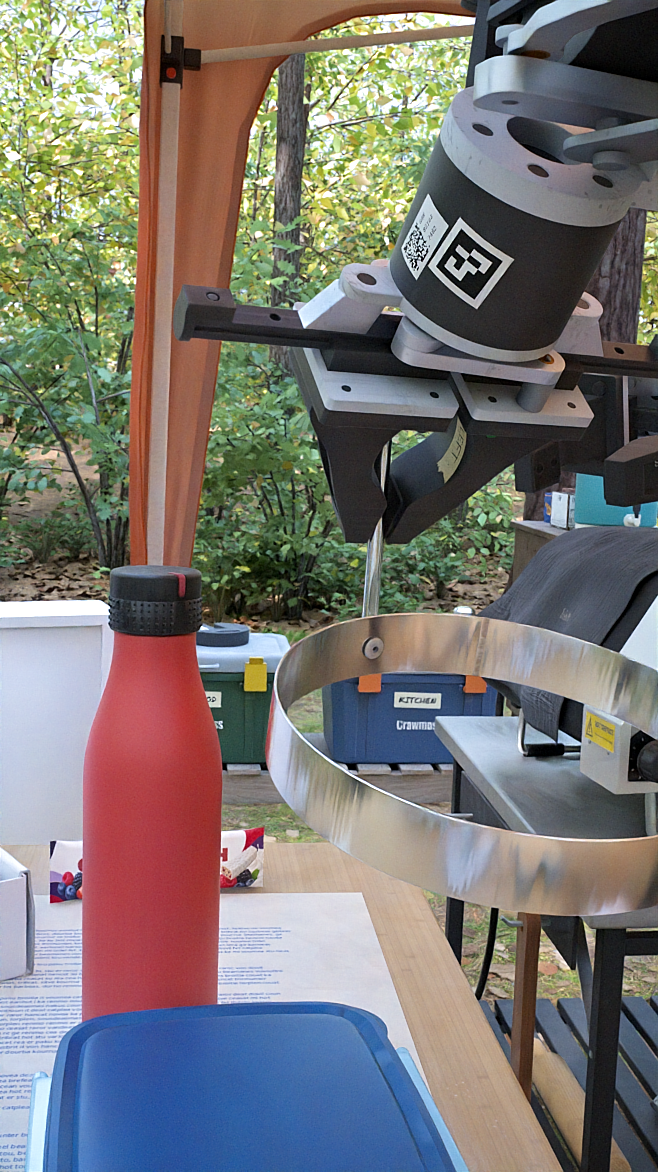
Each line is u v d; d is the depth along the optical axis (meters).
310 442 12.162
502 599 1.743
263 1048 0.522
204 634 3.962
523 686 1.553
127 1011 0.602
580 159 0.313
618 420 0.529
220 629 4.017
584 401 0.393
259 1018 0.549
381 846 0.328
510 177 0.313
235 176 2.164
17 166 33.594
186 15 2.110
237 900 0.853
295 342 0.358
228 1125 0.464
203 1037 0.530
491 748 1.833
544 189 0.312
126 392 9.655
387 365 0.367
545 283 0.334
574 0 0.256
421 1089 0.504
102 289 13.282
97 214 12.252
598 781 1.332
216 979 0.632
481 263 0.330
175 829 0.593
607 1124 1.317
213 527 9.653
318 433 0.377
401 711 3.915
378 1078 0.501
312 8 2.133
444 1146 0.454
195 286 0.344
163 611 0.588
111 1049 0.517
